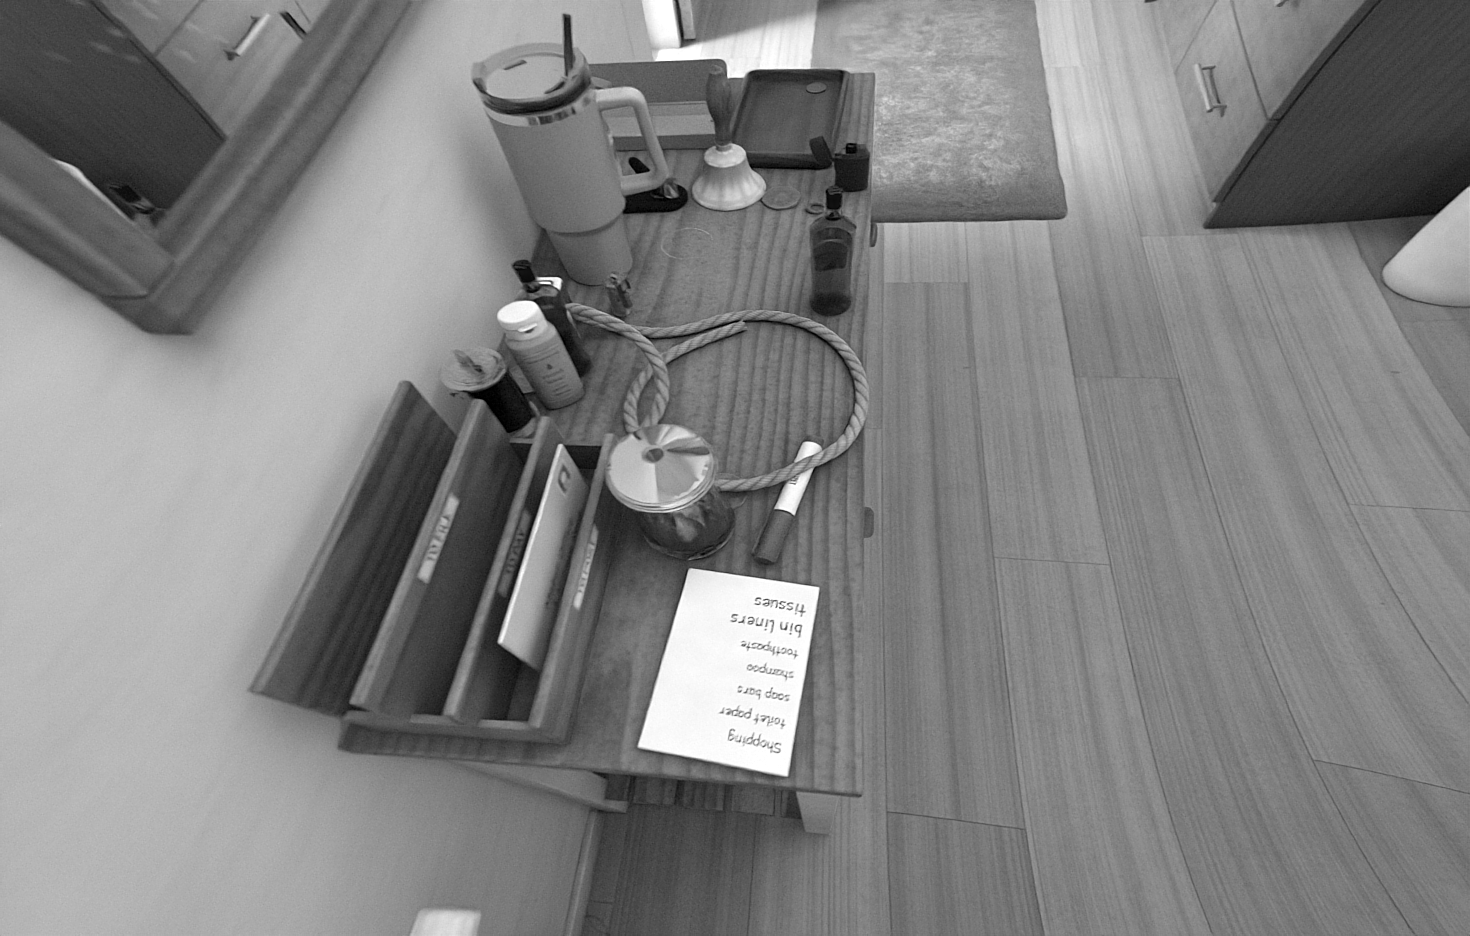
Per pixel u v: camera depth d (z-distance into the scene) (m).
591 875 1.208
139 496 0.409
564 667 0.537
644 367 0.763
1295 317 1.724
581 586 0.562
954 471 1.573
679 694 0.563
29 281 0.361
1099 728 1.274
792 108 0.985
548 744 0.560
